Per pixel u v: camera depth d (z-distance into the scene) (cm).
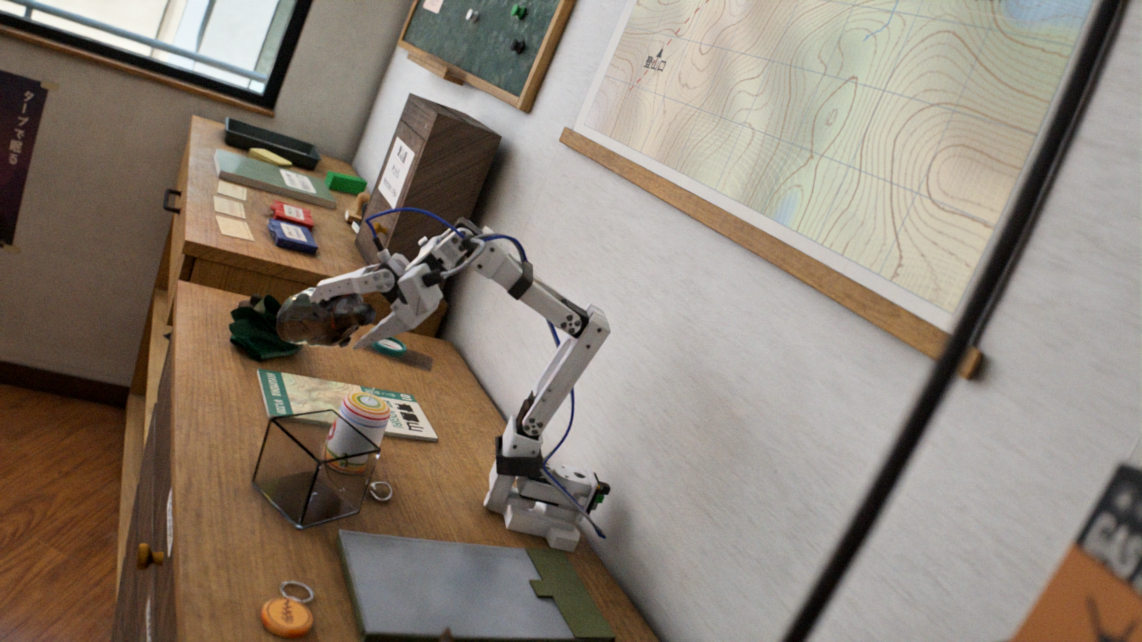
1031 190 19.3
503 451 83.6
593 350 81.0
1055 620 22.5
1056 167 19.2
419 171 128.4
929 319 62.5
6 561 139.9
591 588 81.0
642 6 110.0
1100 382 50.4
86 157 185.1
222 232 120.9
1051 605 22.8
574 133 115.4
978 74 63.4
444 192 131.9
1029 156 58.1
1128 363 49.0
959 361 20.2
